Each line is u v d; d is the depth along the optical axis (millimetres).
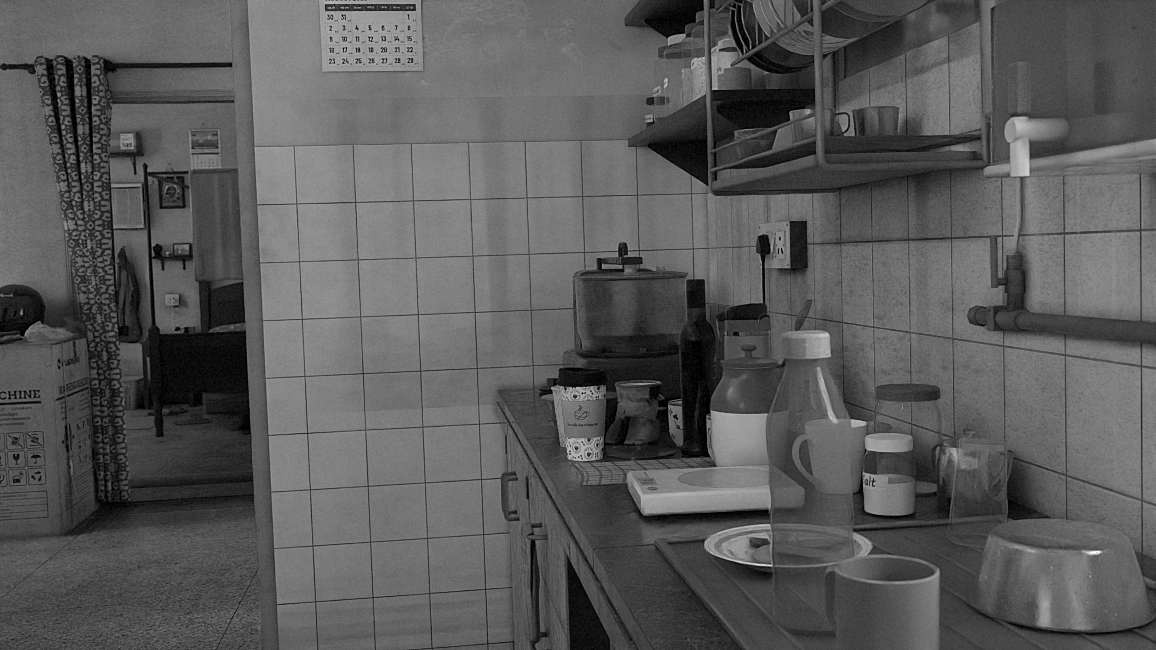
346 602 3032
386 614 3049
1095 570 1023
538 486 1974
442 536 3060
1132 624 1018
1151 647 975
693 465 1881
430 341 3028
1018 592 1044
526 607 2103
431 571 3060
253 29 2931
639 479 1605
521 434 2329
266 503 3056
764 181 1843
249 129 3000
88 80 5713
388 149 2987
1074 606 1017
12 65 5602
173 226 10028
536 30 3033
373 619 3045
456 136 3018
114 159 9929
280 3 2937
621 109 3076
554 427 2354
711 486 1543
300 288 2973
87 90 5700
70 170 5620
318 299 2981
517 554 2821
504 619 3095
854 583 871
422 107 3001
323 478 3007
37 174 5744
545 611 2177
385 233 2997
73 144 5615
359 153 2977
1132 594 1029
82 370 5576
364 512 3027
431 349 3029
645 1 2759
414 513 3046
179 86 5819
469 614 3081
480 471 3065
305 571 3013
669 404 2060
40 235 5761
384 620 3049
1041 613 1026
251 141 3002
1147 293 1245
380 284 3002
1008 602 1049
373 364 3010
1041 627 1022
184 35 5810
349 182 2977
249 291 3021
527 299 3059
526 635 2115
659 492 1515
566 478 1811
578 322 2677
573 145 3055
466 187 3020
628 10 3065
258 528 3057
